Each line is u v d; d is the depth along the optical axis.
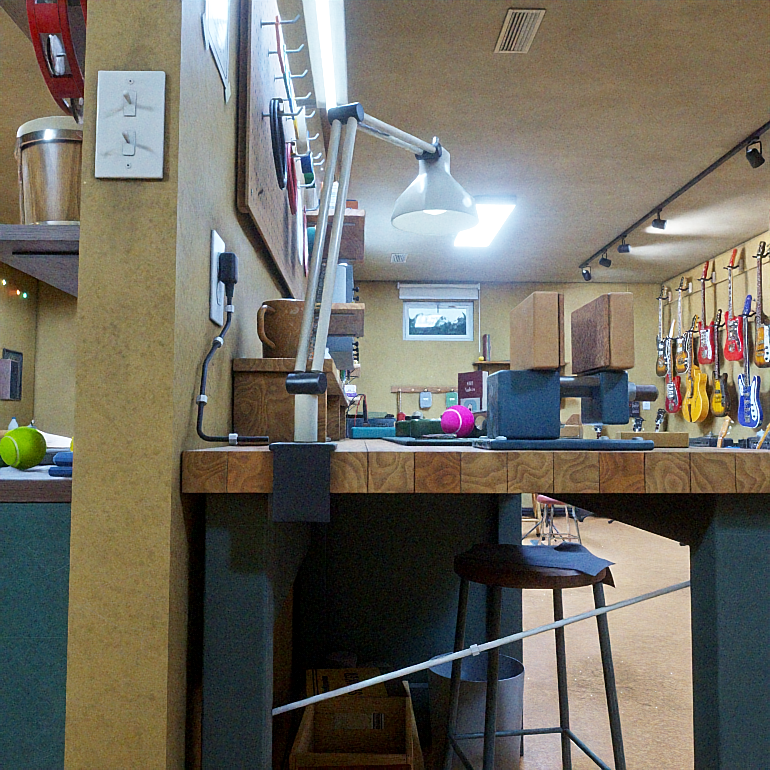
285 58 1.308
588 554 1.679
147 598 0.744
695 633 0.877
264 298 1.466
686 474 0.803
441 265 7.545
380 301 8.294
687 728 2.307
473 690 1.848
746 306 6.308
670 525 1.010
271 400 1.105
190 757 0.842
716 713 0.823
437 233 1.366
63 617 0.935
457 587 2.201
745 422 6.282
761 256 6.067
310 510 0.777
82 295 0.763
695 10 2.974
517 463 0.799
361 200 5.439
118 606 0.743
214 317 0.944
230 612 0.809
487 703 1.475
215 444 0.980
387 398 8.225
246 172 1.116
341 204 0.905
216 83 0.974
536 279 8.217
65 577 0.938
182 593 0.802
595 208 5.612
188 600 0.830
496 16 3.026
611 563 1.591
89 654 0.739
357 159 4.622
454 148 4.438
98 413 0.755
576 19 3.045
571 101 3.801
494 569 1.519
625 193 5.258
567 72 3.495
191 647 0.845
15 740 0.924
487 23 3.078
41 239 0.966
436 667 2.050
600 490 0.799
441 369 8.263
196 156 0.859
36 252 1.025
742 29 3.112
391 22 3.073
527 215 5.800
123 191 0.771
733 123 4.060
